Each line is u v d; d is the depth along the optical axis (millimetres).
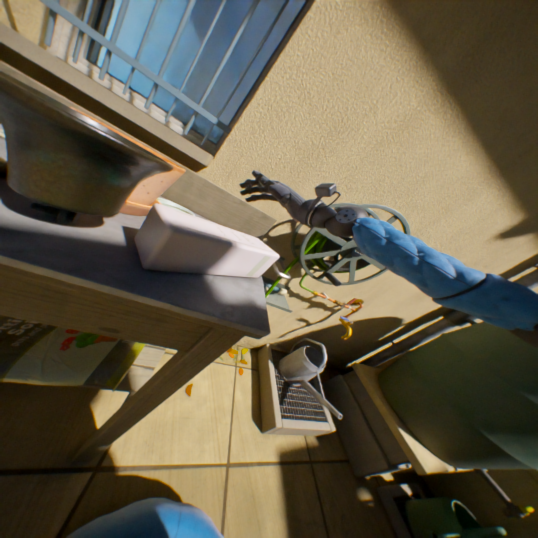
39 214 183
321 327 1097
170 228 165
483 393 671
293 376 930
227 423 721
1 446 435
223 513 520
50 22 422
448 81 499
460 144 594
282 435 789
